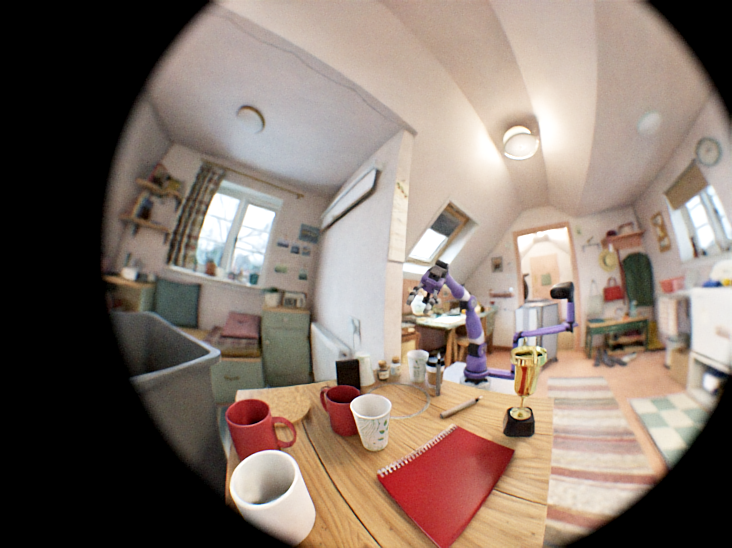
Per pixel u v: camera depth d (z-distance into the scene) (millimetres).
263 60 286
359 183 1122
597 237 1797
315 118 792
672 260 654
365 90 678
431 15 394
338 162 1276
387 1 294
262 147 868
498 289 2763
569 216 2168
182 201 436
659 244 870
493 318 2452
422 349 2062
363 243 920
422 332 2129
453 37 530
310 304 1523
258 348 750
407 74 709
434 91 866
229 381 432
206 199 637
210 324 604
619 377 677
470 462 133
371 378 439
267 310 938
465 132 1217
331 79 558
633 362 738
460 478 102
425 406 330
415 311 1776
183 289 425
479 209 2008
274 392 224
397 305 733
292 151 1026
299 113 712
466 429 232
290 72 426
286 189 1375
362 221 999
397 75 690
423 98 873
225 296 795
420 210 1523
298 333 1115
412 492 78
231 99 372
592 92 458
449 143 1220
